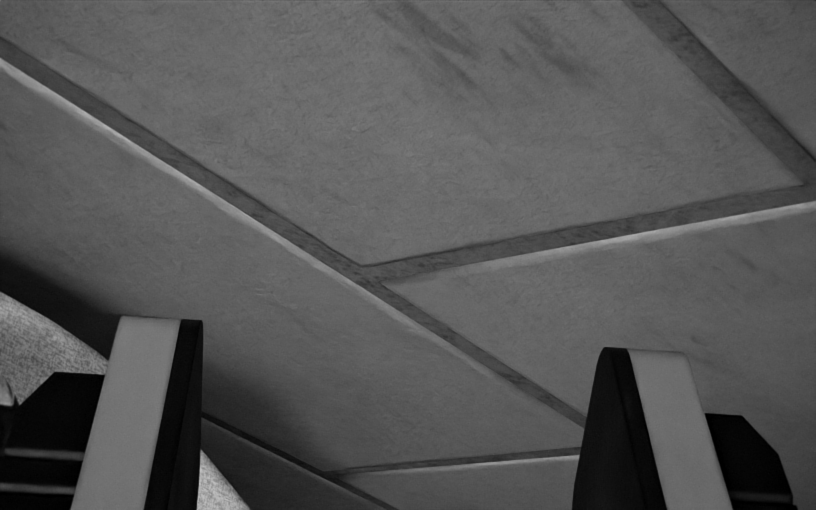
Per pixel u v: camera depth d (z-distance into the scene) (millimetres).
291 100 561
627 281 651
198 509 630
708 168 557
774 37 475
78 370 593
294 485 1019
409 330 741
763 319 664
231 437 946
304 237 669
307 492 1029
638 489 115
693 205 586
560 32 494
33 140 622
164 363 123
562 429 833
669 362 129
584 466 138
